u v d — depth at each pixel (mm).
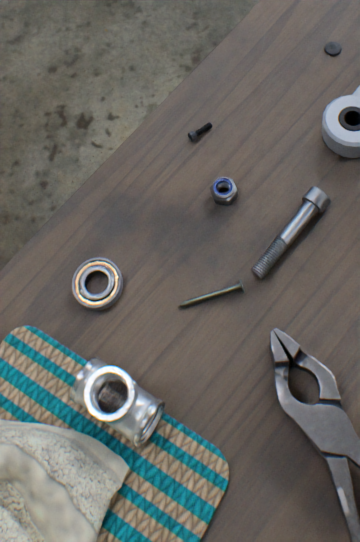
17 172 1532
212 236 473
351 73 522
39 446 390
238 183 490
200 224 478
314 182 482
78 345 448
